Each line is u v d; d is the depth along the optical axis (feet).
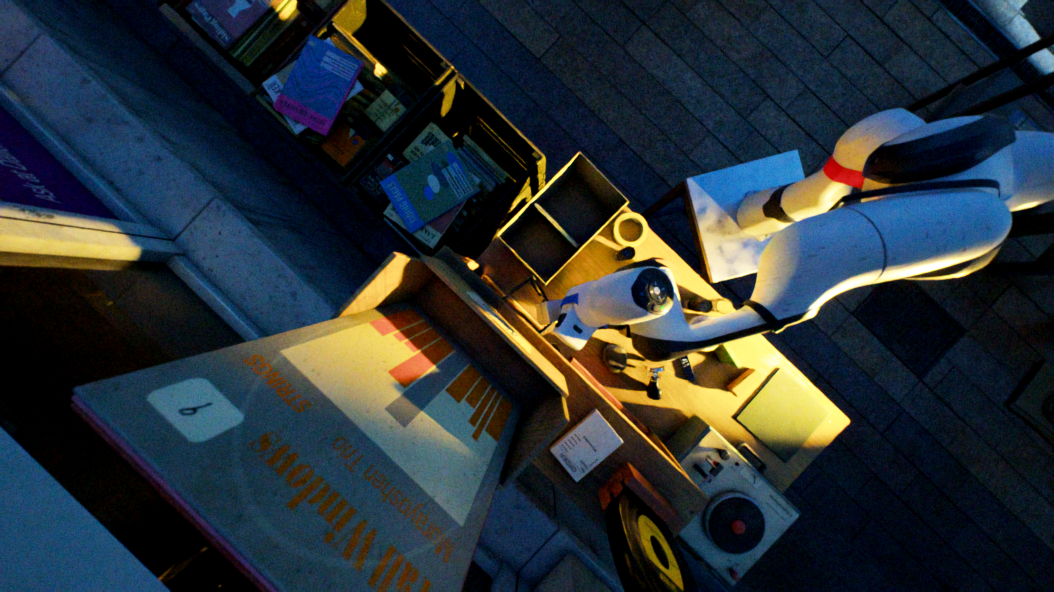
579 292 1.359
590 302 1.262
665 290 1.062
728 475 2.054
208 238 2.782
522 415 1.500
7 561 1.145
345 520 0.618
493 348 1.501
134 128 2.786
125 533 2.776
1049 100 4.824
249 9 2.534
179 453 0.519
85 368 2.780
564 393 1.251
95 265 2.305
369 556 0.602
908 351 4.808
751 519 1.999
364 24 2.842
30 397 2.780
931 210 0.831
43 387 2.780
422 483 0.800
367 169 2.644
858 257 0.905
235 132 4.629
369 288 1.057
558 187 2.248
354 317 1.094
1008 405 4.791
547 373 1.268
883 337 4.817
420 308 1.485
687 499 1.528
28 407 2.779
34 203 2.241
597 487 1.529
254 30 2.564
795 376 2.315
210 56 2.603
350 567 0.568
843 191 1.939
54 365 2.780
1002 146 0.855
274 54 2.766
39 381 2.780
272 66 2.840
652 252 2.319
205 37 2.861
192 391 0.596
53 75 2.788
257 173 4.042
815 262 0.967
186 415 0.563
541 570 2.771
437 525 0.745
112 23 4.341
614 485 1.457
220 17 2.535
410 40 2.867
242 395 0.653
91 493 2.777
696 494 1.528
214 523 0.489
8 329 2.782
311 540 0.557
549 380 1.252
